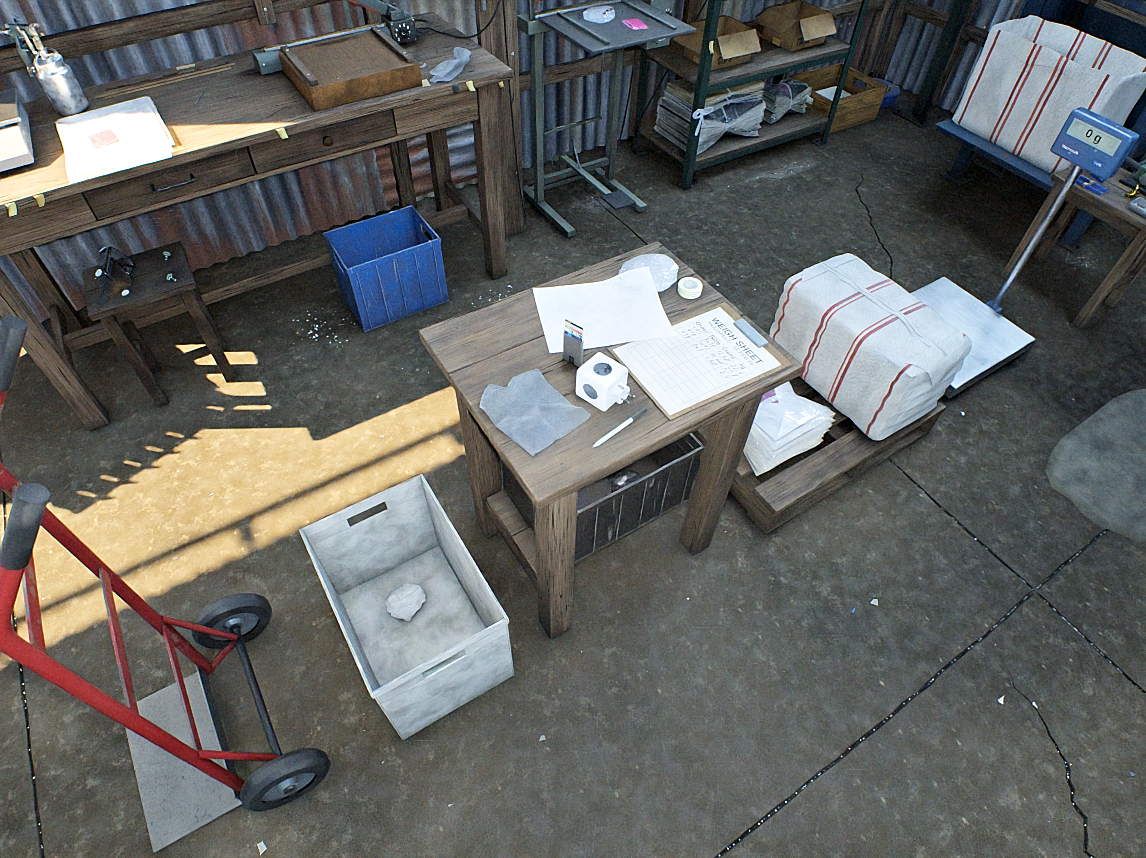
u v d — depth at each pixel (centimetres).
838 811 156.5
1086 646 183.4
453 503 210.1
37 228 176.4
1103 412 241.1
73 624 181.1
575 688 174.4
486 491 184.2
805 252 298.9
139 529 201.2
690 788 159.5
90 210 181.0
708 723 169.3
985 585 195.4
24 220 173.3
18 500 71.9
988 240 309.9
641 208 312.7
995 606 191.1
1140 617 189.1
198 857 147.0
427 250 249.5
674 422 130.9
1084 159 216.1
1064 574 198.0
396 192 307.6
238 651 167.8
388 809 155.0
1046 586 195.3
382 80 200.4
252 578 192.0
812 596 192.4
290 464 218.2
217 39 230.7
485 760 162.6
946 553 202.1
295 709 169.0
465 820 154.0
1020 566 199.6
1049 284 289.7
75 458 217.6
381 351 252.6
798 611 189.4
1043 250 295.6
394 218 261.8
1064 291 286.9
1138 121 263.4
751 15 350.9
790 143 363.5
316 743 163.9
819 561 199.7
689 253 296.1
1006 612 189.9
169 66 227.0
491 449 172.3
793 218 316.2
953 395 240.0
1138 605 191.5
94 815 151.3
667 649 181.6
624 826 154.0
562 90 321.0
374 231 260.9
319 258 258.8
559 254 293.4
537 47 259.1
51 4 198.1
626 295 154.3
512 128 260.6
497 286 278.4
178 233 268.2
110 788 155.2
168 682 172.1
